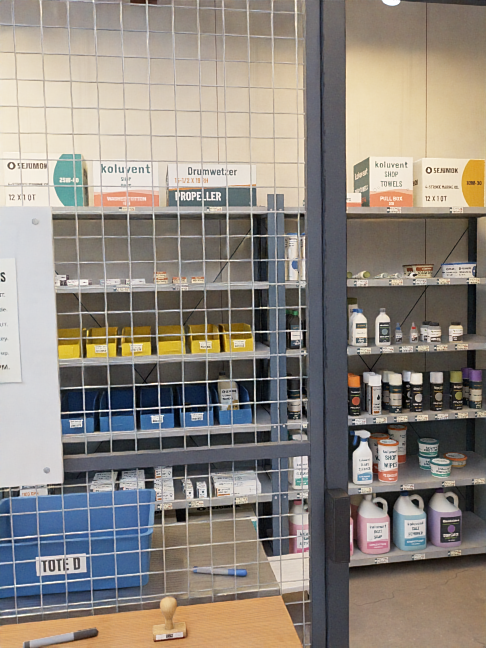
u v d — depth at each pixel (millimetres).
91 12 3045
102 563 1337
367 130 3329
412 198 2943
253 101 3213
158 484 2934
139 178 2717
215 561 1474
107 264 3150
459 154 3428
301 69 3243
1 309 1122
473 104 3420
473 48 3395
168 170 2723
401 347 2955
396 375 3002
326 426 1255
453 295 3487
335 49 1197
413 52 3339
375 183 2904
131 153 3129
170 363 3244
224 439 3321
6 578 1313
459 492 3584
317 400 1258
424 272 3129
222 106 3188
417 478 3091
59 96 3049
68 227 3104
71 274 3124
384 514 3070
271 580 1375
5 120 3015
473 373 3078
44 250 1129
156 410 3130
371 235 3378
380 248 3392
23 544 1300
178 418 3018
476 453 3505
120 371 3203
